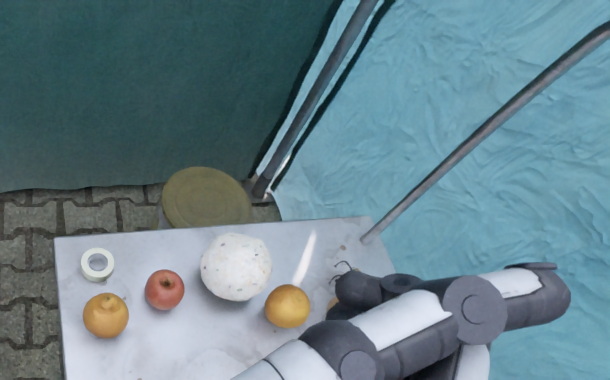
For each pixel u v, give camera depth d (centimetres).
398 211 73.4
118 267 78.4
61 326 72.9
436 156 100.8
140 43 123.3
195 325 73.9
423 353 13.8
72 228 175.2
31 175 171.4
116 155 164.6
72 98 138.7
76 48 123.1
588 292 71.9
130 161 168.0
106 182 178.1
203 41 125.1
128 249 80.2
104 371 69.5
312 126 150.1
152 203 183.2
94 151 160.8
